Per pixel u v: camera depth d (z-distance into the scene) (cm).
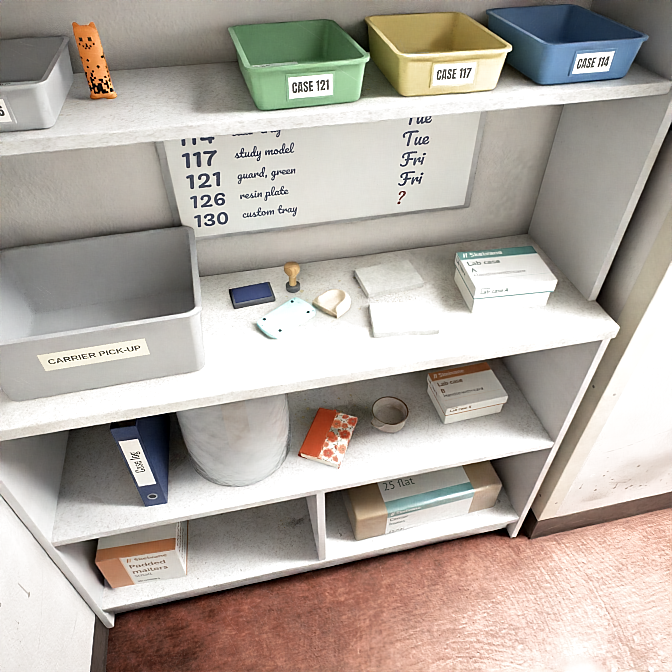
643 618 152.7
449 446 135.7
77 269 108.4
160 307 113.0
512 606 155.2
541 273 110.1
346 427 138.0
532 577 161.2
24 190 100.8
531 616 153.2
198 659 145.7
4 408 94.0
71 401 95.1
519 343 105.3
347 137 105.9
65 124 74.0
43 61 84.6
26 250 103.6
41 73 85.5
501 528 172.4
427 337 106.6
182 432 121.4
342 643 148.4
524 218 130.8
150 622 152.6
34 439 117.9
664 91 86.1
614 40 80.2
